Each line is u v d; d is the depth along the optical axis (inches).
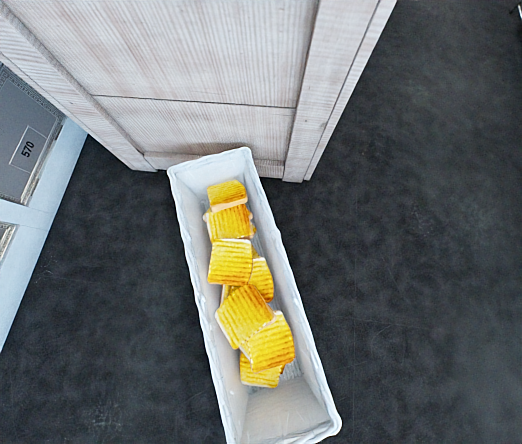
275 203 25.87
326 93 13.72
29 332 22.18
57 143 24.73
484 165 27.17
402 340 21.94
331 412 14.92
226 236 20.44
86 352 21.69
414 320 22.44
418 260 24.06
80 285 23.40
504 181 26.59
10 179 21.01
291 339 17.89
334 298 23.02
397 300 22.96
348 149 27.80
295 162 22.12
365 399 20.61
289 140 19.85
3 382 21.01
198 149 22.56
